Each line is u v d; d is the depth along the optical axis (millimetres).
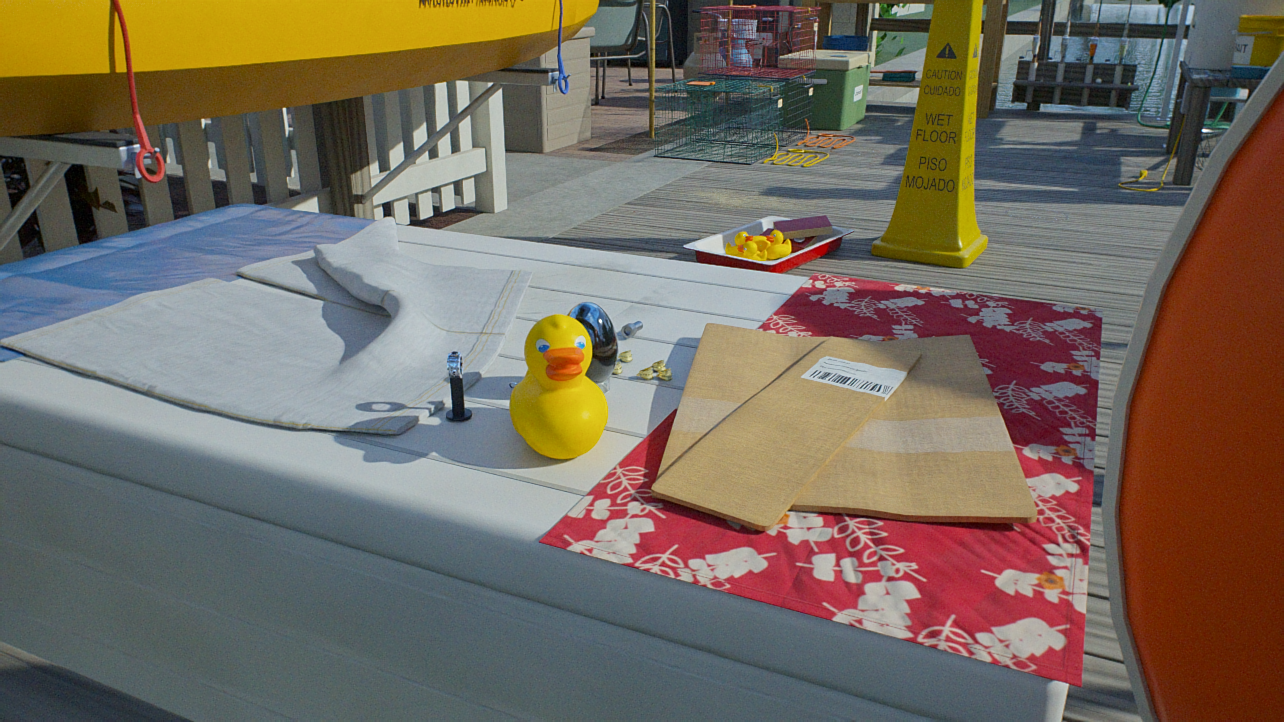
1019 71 6399
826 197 3945
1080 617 466
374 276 880
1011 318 870
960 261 2991
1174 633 352
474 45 2099
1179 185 4198
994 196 3978
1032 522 535
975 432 627
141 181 2342
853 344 776
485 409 688
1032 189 4109
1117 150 5025
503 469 606
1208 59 4334
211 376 728
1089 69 6186
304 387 709
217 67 1507
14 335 822
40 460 729
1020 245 3265
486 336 809
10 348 793
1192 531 333
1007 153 4931
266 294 912
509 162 4645
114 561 725
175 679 744
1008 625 460
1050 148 5071
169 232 1142
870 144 5175
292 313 862
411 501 573
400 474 599
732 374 716
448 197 3481
